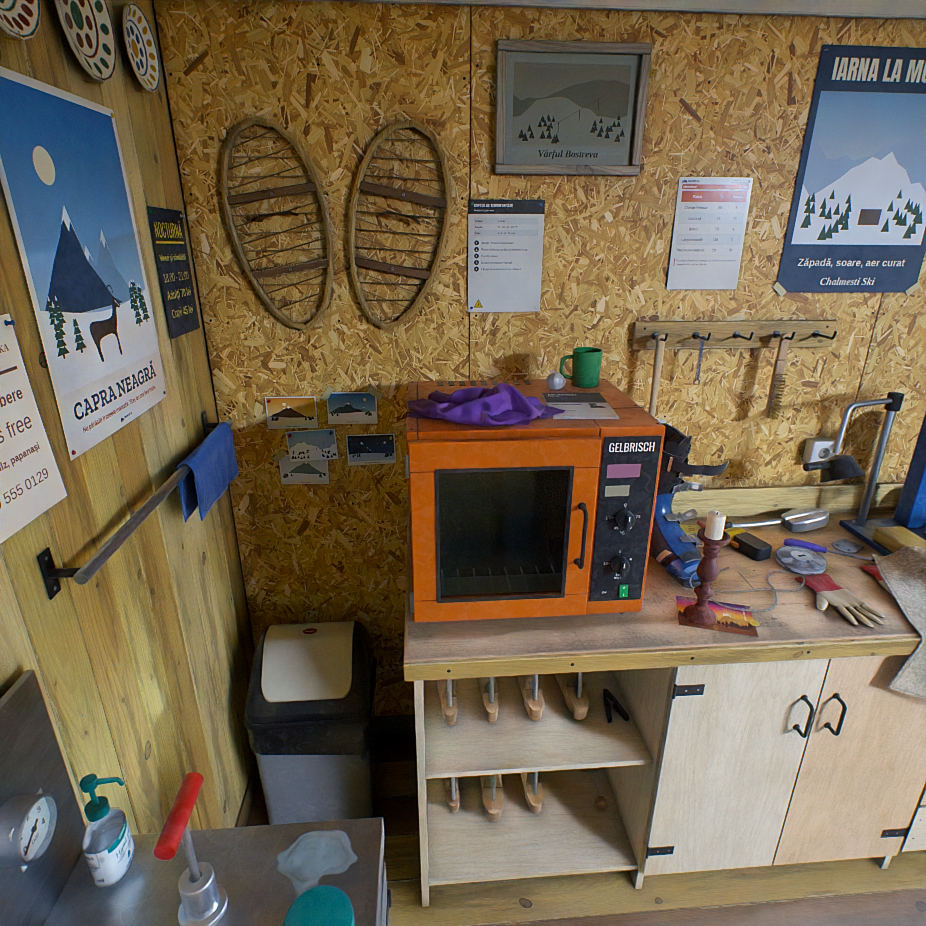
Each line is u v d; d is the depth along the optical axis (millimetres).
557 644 1370
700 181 1625
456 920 1649
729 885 1739
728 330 1766
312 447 1814
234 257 1605
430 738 1631
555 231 1646
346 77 1475
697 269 1708
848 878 1758
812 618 1464
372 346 1721
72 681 1009
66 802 926
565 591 1378
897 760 1588
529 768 1545
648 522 1357
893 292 1782
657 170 1609
